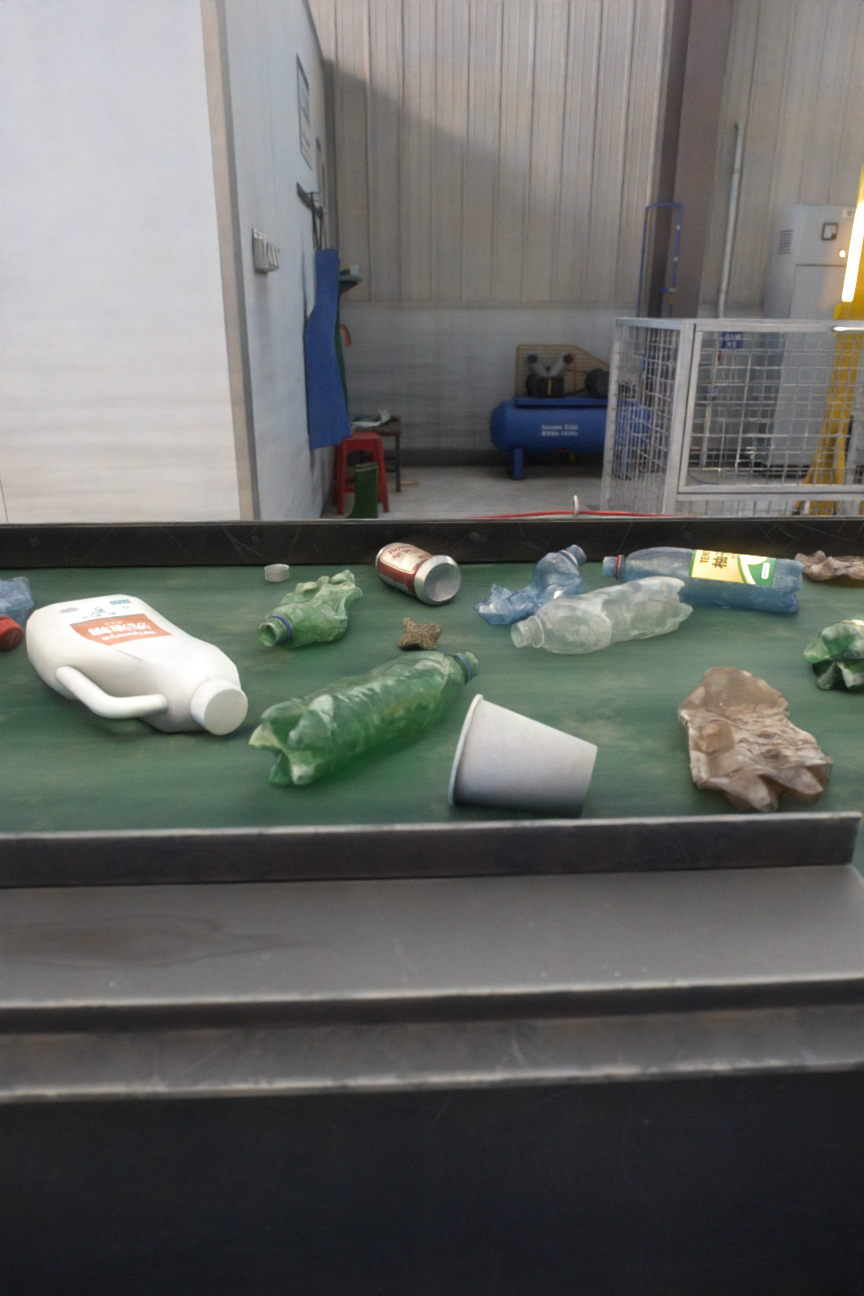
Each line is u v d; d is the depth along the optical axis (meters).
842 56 5.814
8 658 0.872
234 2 2.366
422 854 0.487
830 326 2.352
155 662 0.712
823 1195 0.481
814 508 4.816
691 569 1.010
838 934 0.448
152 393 2.449
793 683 0.820
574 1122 0.447
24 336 2.374
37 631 0.781
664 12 5.658
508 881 0.490
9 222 2.264
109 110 2.178
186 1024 0.409
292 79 3.811
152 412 2.469
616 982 0.416
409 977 0.419
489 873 0.494
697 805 0.619
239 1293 0.488
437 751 0.694
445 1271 0.489
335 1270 0.484
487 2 5.604
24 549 1.153
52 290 2.333
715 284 6.344
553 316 6.362
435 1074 0.387
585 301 6.342
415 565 1.013
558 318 6.369
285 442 3.416
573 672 0.843
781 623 0.975
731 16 5.689
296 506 3.774
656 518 1.187
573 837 0.488
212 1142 0.440
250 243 2.612
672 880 0.491
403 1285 0.492
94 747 0.698
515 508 5.329
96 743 0.704
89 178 2.235
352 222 6.070
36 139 2.194
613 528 1.182
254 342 2.669
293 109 3.841
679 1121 0.451
